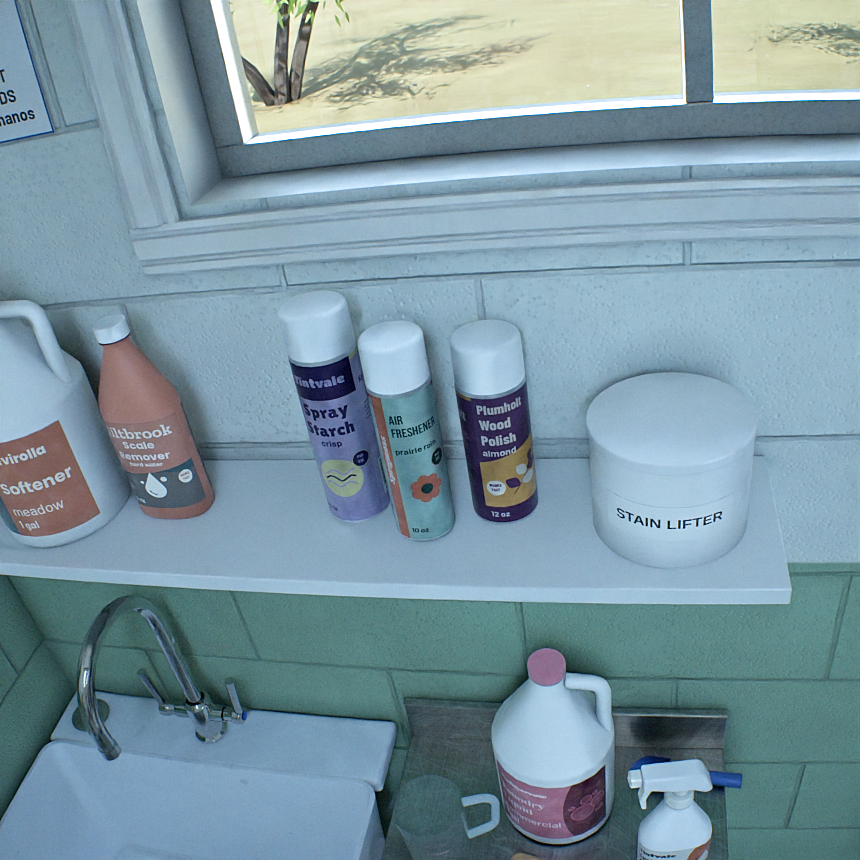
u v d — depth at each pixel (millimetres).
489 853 1075
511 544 823
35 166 838
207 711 1240
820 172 704
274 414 969
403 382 744
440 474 813
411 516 827
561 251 795
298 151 869
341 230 806
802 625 1011
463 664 1162
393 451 787
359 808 1212
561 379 874
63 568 887
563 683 974
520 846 1078
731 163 717
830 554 940
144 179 811
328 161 870
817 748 1145
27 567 900
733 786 1089
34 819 1233
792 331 795
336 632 1171
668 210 737
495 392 763
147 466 887
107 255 886
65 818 1306
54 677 1355
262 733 1272
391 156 856
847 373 809
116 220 859
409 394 752
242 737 1269
